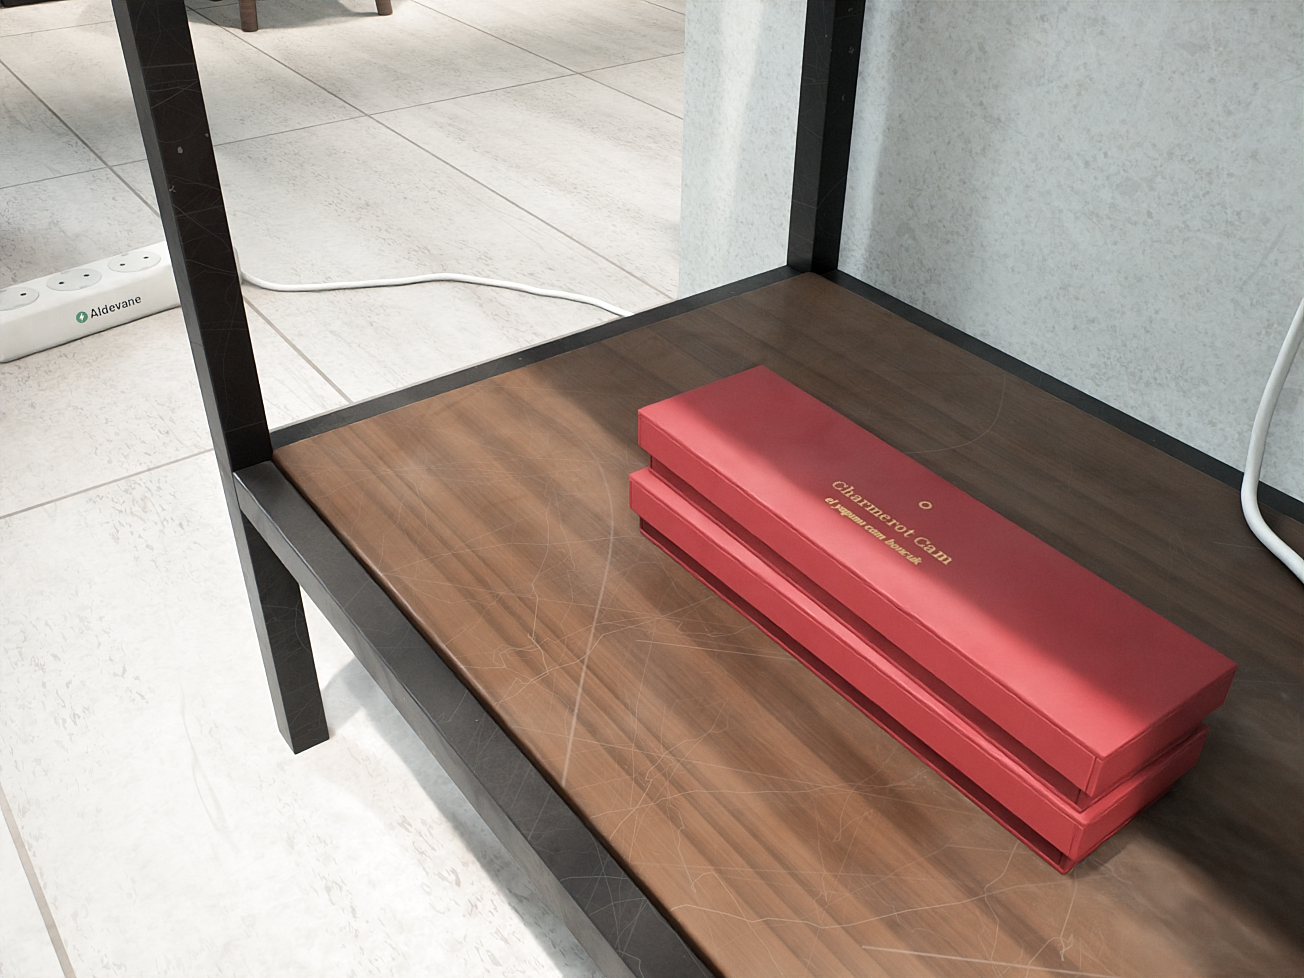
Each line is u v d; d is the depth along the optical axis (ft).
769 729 1.346
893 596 1.244
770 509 1.369
